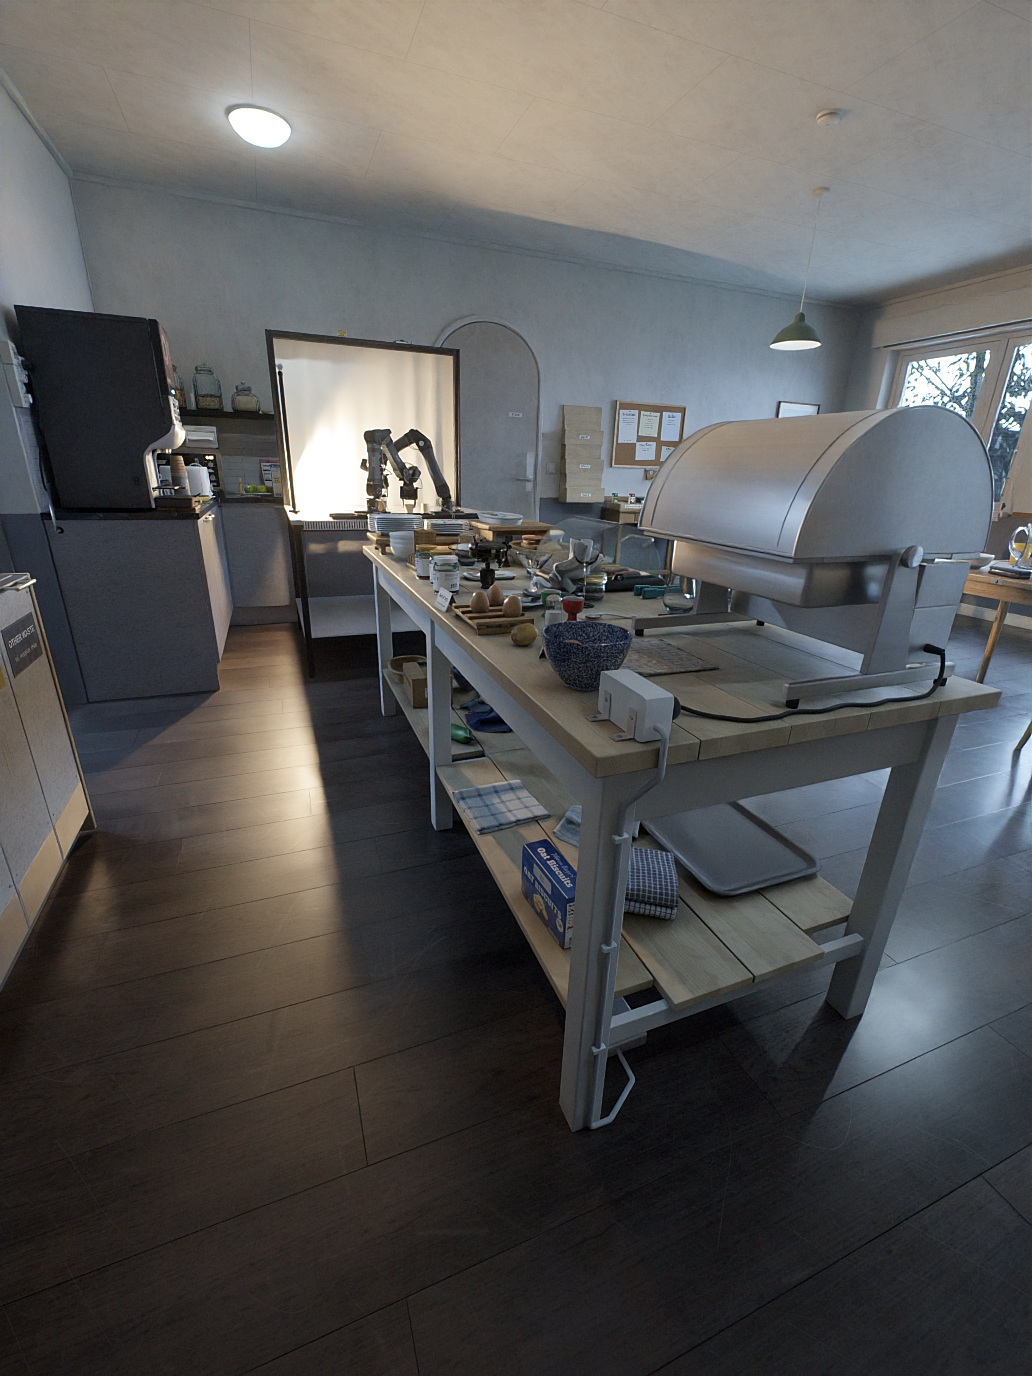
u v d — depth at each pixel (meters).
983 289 4.889
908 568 0.902
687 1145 1.049
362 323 4.356
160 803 2.038
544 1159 1.022
